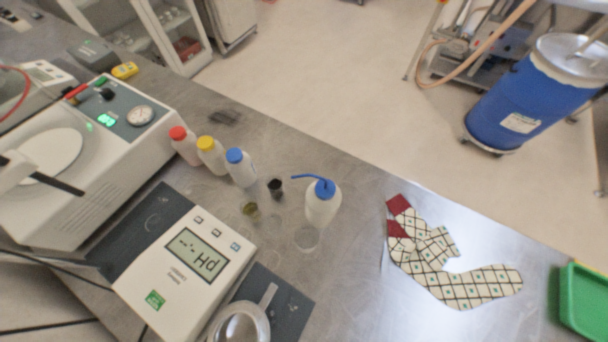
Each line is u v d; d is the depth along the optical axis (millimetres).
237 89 1990
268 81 2039
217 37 2022
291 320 413
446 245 485
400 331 417
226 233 482
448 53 1986
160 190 559
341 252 490
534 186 1470
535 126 1245
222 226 491
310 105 1876
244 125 680
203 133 666
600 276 433
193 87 771
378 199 552
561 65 1022
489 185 1478
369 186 570
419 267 469
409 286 454
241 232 515
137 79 797
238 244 469
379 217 528
